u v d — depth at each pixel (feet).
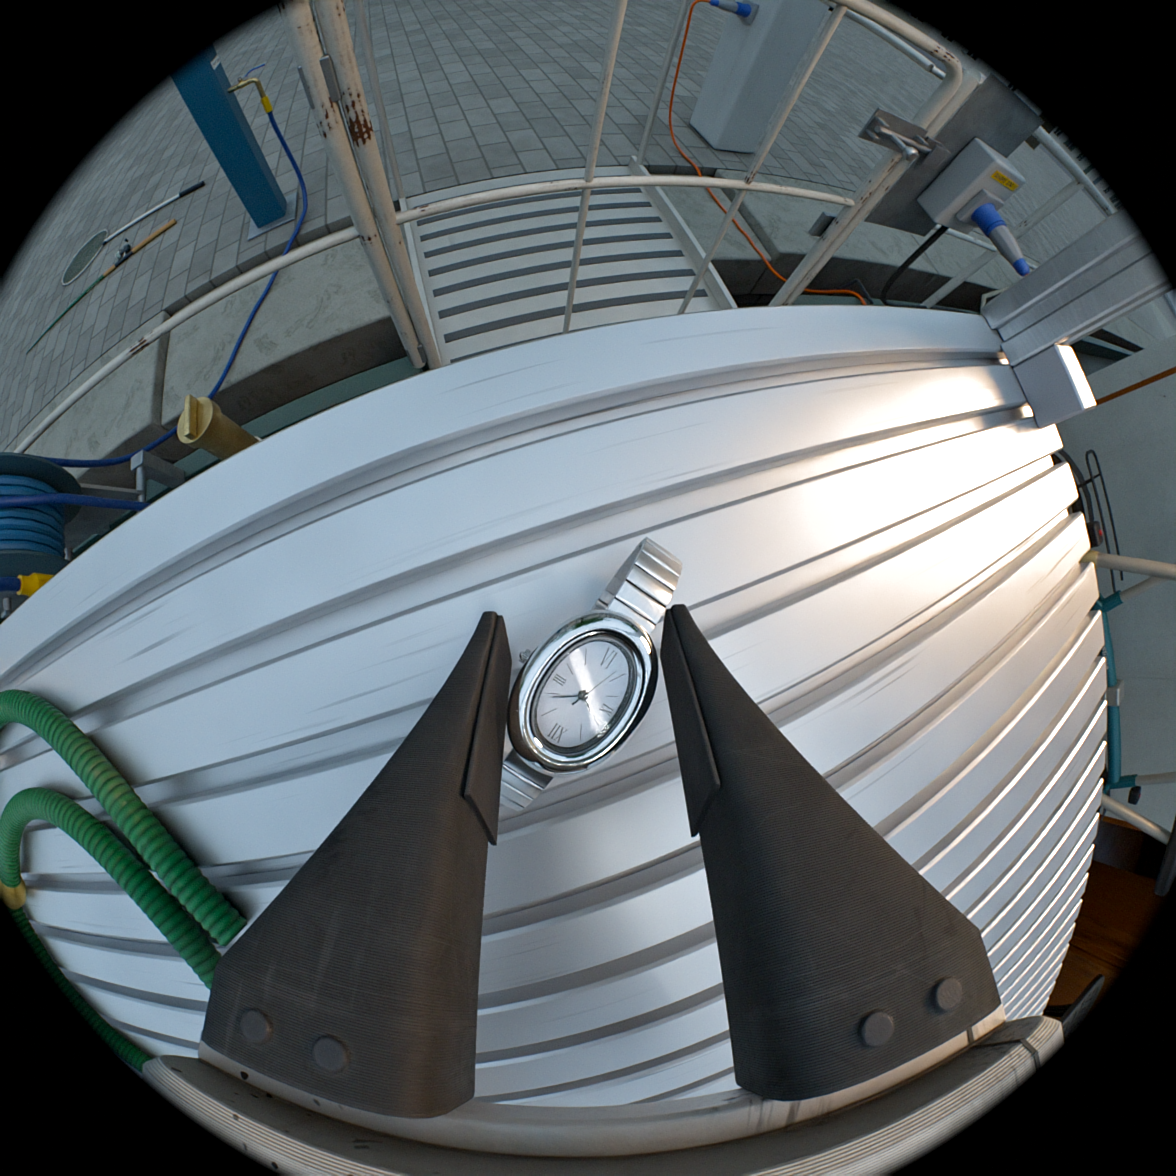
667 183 1.562
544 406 0.392
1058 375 0.416
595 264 3.554
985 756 0.428
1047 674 0.478
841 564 0.457
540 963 0.345
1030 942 0.434
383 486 0.406
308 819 0.333
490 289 3.410
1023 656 0.451
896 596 0.421
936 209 1.487
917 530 0.478
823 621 0.406
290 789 0.333
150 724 0.314
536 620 0.374
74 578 0.307
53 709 0.266
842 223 1.924
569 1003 0.342
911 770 0.409
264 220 3.075
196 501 0.341
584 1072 0.331
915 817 0.407
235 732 0.330
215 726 0.327
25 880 0.237
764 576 0.402
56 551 1.180
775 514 0.409
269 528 0.388
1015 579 0.457
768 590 0.443
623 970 0.362
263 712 0.337
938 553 0.436
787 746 0.198
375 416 0.371
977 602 0.441
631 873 0.402
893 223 1.859
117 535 0.322
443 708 0.228
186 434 1.333
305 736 0.340
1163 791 1.643
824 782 0.178
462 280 3.389
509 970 0.340
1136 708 2.218
